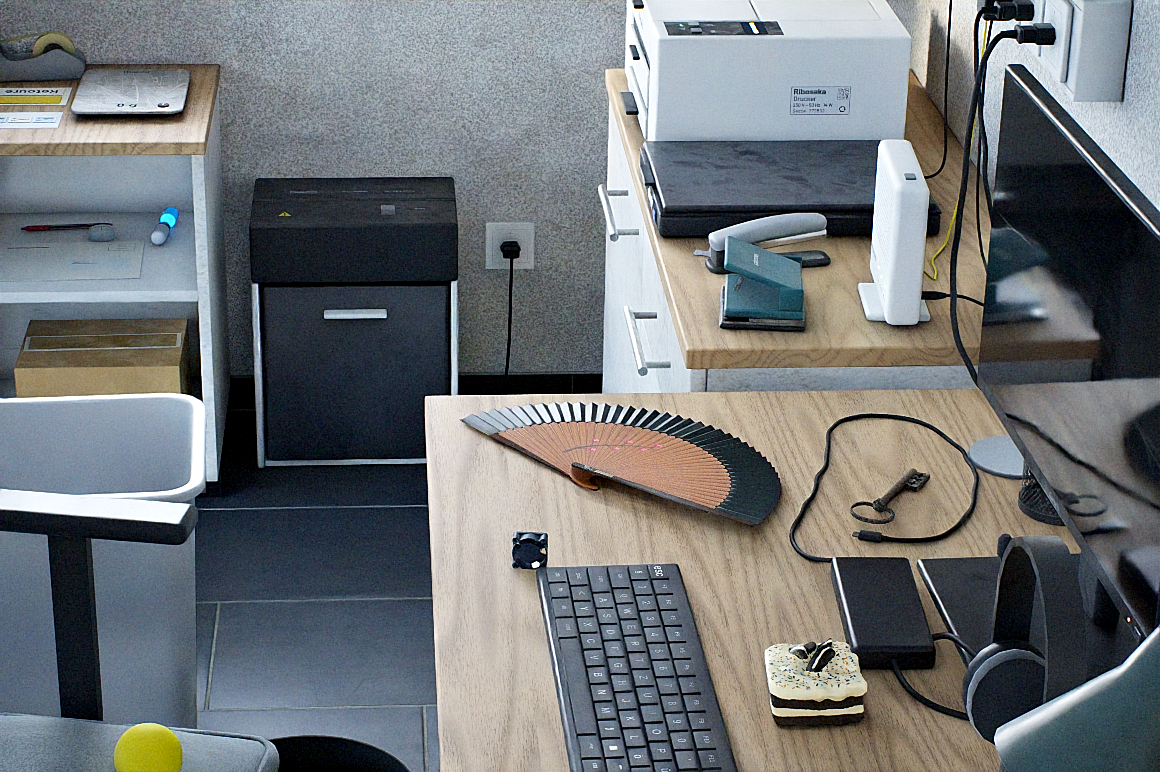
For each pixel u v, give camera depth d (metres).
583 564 2.323
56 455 3.191
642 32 3.394
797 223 2.934
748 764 2.016
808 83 3.249
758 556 2.344
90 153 3.730
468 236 4.259
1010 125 2.285
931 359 2.755
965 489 2.482
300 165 4.186
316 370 4.073
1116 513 2.014
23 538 2.943
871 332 2.781
